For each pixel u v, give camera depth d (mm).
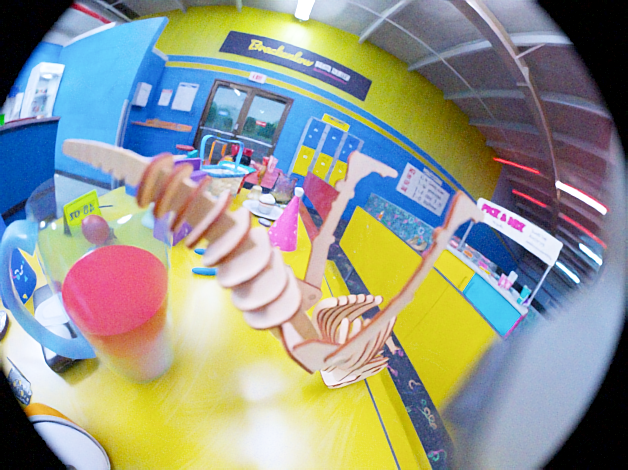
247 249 81
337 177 3656
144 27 660
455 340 368
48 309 62
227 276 72
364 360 120
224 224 73
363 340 94
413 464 208
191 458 70
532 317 794
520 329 885
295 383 205
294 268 465
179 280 279
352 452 123
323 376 187
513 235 1194
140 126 2315
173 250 335
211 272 322
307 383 210
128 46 730
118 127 1266
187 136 3028
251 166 1835
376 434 149
